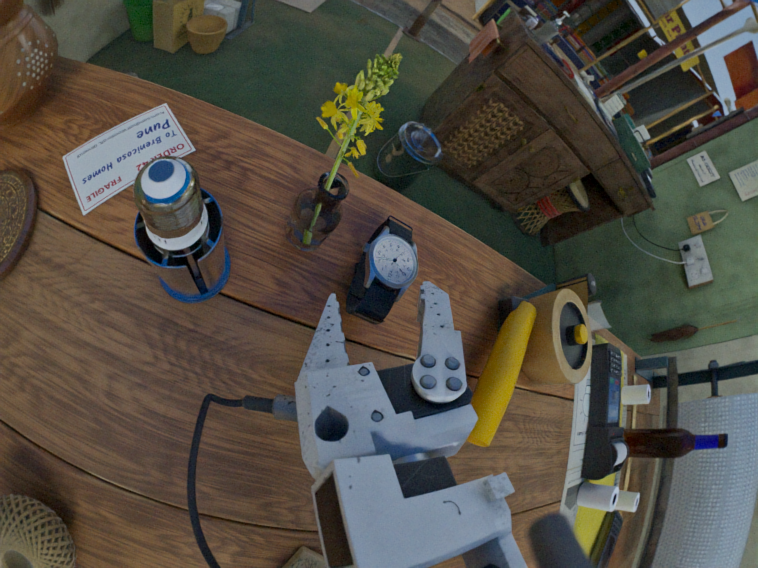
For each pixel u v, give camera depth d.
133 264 0.148
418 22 1.841
